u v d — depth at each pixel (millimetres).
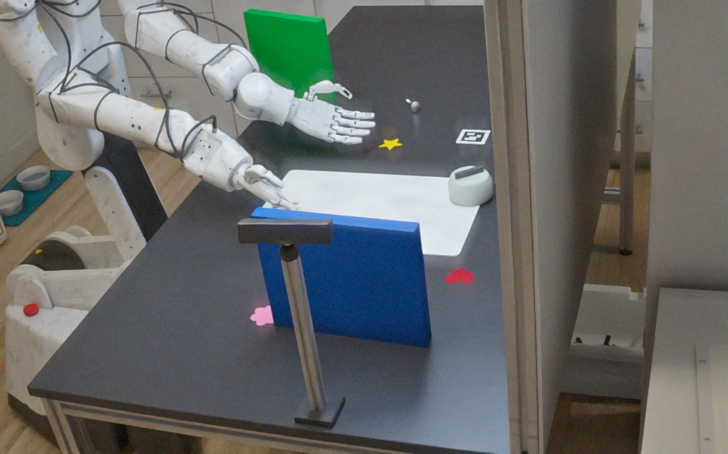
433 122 2246
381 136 2217
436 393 1482
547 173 1197
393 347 1587
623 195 2985
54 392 1590
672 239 1351
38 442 2672
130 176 2363
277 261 1591
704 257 1351
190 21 3703
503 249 1177
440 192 1975
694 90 1229
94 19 2191
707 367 1217
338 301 1590
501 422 1412
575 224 1494
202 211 2029
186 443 2460
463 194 1903
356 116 2149
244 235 1315
